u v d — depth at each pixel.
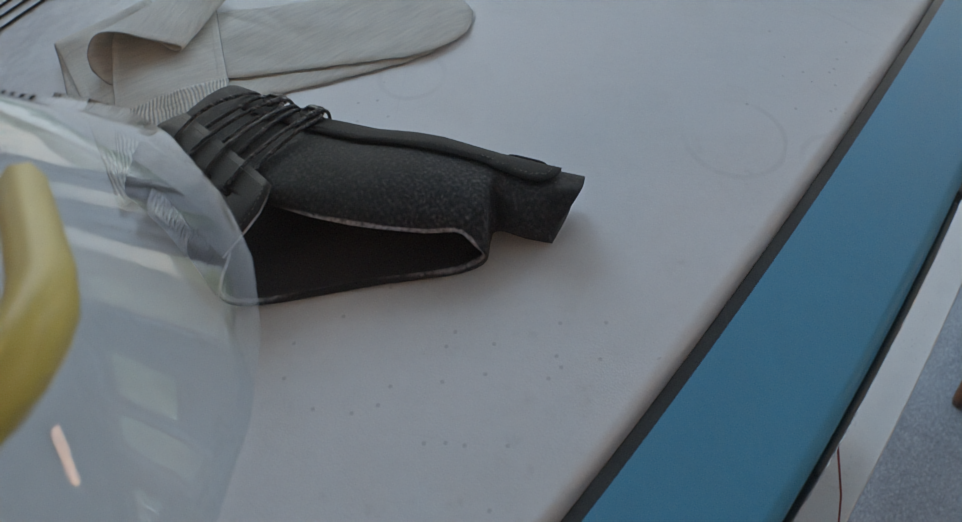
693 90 0.389
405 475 0.271
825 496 0.787
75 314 0.102
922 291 0.939
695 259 0.323
